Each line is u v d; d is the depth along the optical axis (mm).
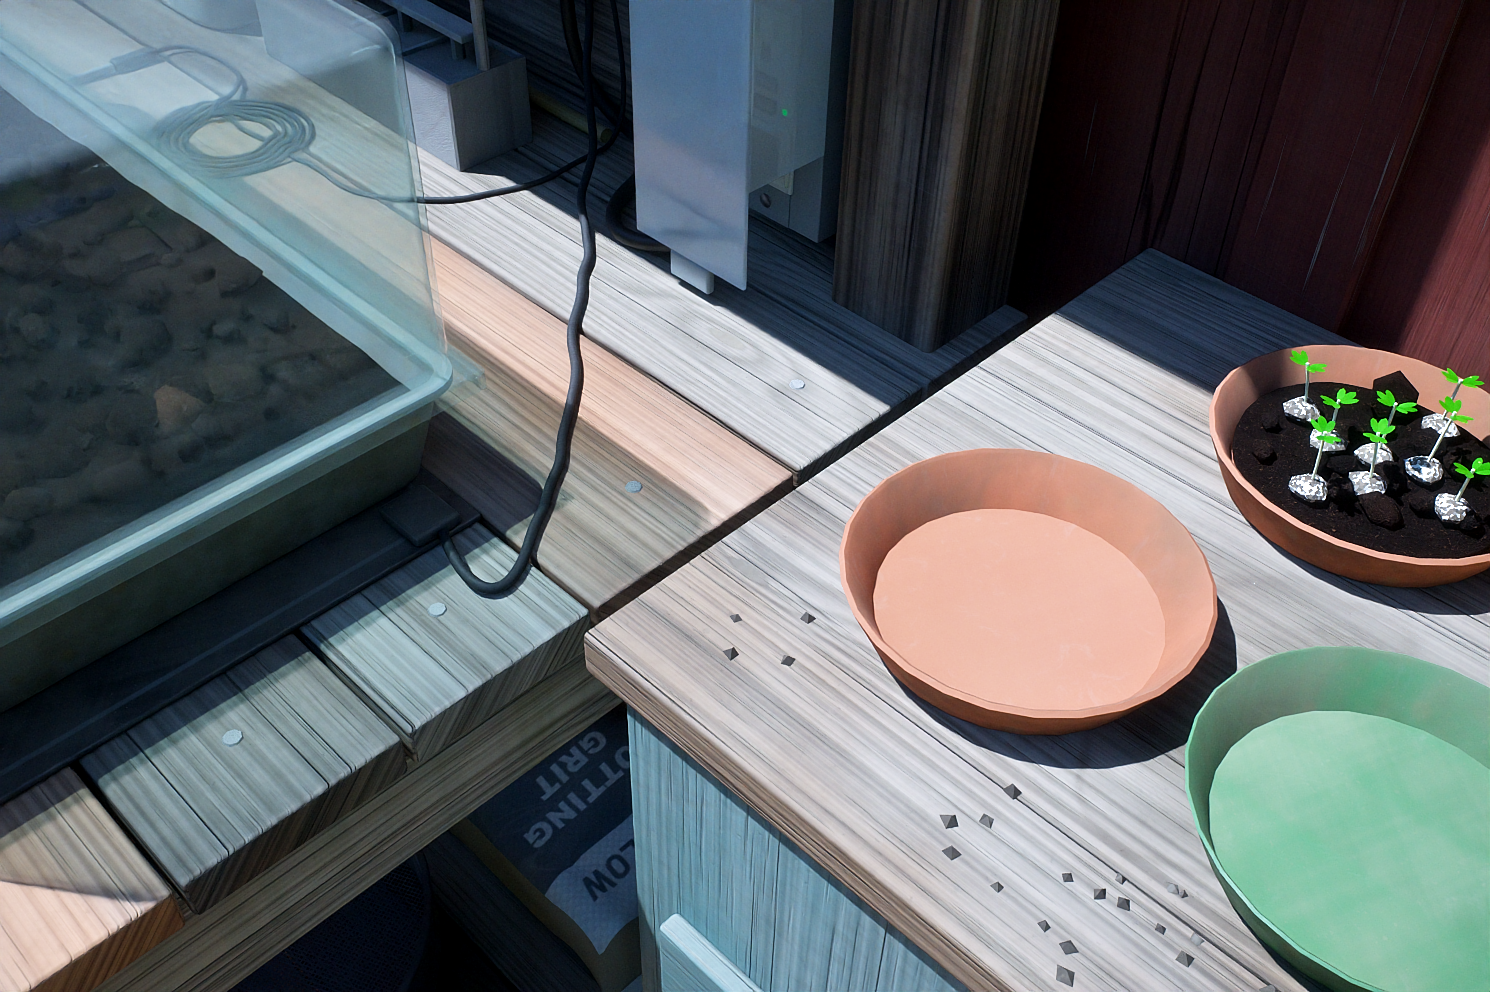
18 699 534
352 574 597
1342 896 451
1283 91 645
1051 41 664
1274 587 557
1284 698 502
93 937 475
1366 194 641
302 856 569
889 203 697
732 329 741
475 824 1184
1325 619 546
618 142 883
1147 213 750
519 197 831
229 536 563
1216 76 684
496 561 611
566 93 929
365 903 1104
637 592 611
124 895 487
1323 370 590
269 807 515
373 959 1150
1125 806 479
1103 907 450
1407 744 497
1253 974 435
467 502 639
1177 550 542
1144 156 735
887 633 528
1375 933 442
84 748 528
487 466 656
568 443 670
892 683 515
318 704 551
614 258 787
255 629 573
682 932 599
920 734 499
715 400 697
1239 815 473
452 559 600
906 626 531
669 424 682
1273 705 501
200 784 522
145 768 526
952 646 524
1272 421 602
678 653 523
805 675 517
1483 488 582
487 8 944
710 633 531
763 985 581
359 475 600
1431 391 625
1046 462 573
